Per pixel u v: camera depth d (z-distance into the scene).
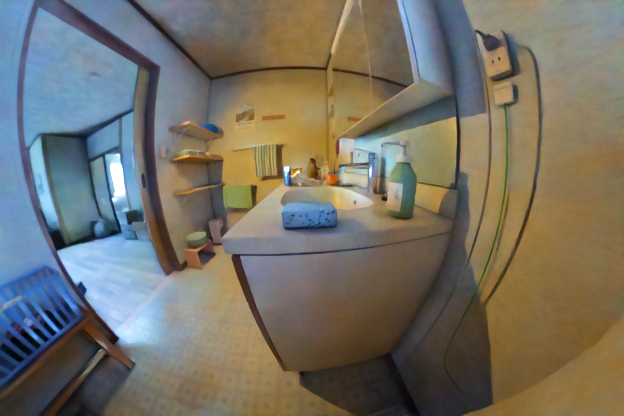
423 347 0.300
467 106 0.188
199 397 0.235
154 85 0.565
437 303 0.300
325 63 1.374
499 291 0.139
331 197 0.839
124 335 0.299
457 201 0.261
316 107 1.653
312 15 0.646
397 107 0.360
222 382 0.333
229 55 0.986
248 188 1.732
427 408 0.171
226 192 1.706
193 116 1.183
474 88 0.155
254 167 1.769
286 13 0.606
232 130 1.589
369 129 0.655
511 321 0.097
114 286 0.554
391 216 0.318
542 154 0.071
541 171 0.077
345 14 0.359
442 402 0.143
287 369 0.392
